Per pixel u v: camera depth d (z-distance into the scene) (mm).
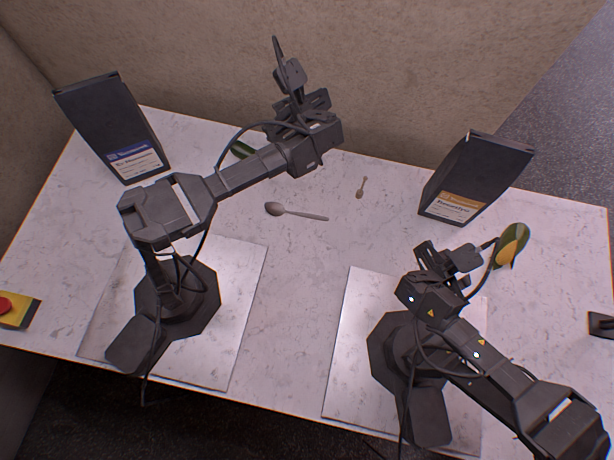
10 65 1118
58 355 892
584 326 976
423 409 826
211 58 1004
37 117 1251
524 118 2239
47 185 1048
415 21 784
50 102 1292
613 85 2361
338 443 1577
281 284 978
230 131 1141
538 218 1083
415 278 690
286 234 1029
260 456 1547
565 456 488
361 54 889
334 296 973
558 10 707
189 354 894
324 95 744
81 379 1620
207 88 1120
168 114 1153
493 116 983
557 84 2345
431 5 746
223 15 871
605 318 974
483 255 1034
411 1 747
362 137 1179
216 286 947
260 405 873
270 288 973
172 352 894
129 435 1553
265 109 1153
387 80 945
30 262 969
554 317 981
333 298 971
